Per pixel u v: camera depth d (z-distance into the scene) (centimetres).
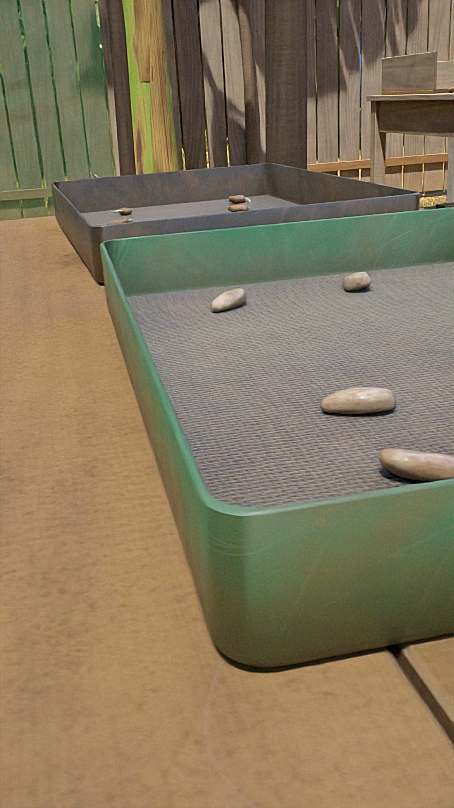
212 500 19.7
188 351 44.8
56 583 25.8
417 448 31.3
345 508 19.5
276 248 59.7
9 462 34.7
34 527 29.3
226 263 59.4
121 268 57.8
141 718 19.9
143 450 35.0
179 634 22.9
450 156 543.0
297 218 68.0
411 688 20.4
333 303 52.7
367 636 21.0
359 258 61.4
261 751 18.7
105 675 21.5
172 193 105.6
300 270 60.8
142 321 51.4
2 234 95.7
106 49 525.0
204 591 21.5
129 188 103.8
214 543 19.9
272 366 41.5
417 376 38.8
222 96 553.2
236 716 19.8
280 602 20.1
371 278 58.8
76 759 18.8
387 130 392.7
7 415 40.0
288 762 18.3
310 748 18.7
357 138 586.8
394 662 21.4
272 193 108.6
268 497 28.2
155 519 29.3
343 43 560.5
